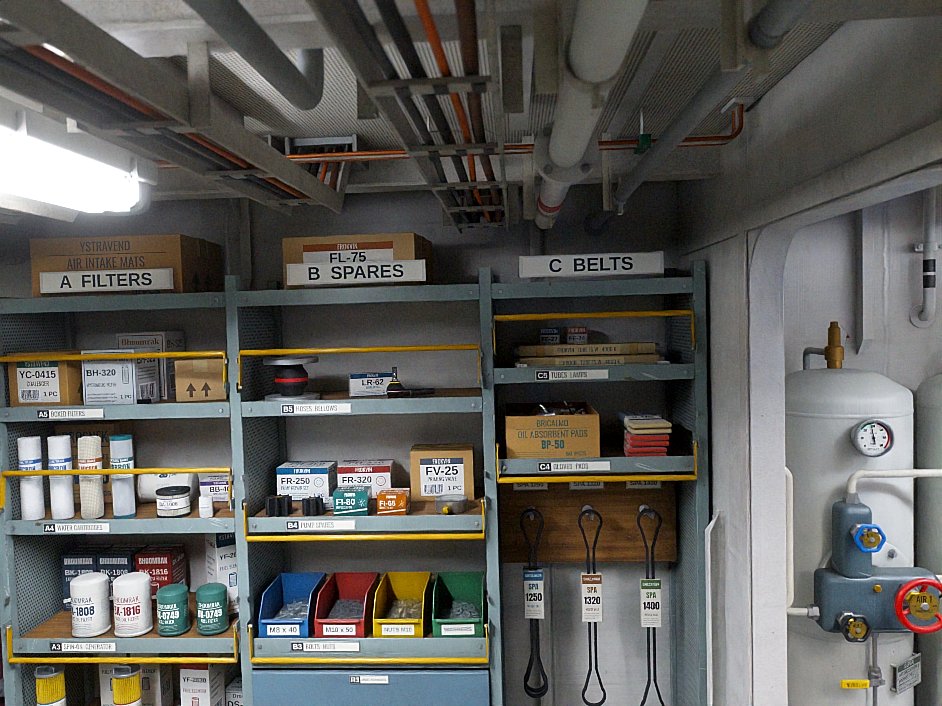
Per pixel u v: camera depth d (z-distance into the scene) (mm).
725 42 821
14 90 796
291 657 2198
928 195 2384
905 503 2072
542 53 834
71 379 2263
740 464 1856
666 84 1517
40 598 2430
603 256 2099
